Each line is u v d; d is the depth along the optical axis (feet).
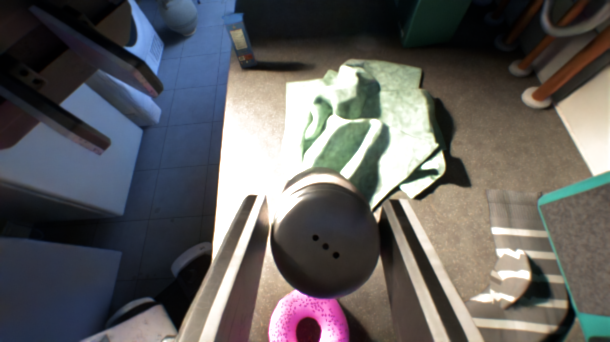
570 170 1.308
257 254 0.290
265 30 1.952
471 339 0.167
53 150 3.384
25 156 3.052
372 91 1.477
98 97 4.170
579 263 0.982
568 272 1.027
